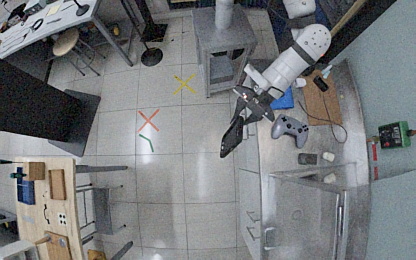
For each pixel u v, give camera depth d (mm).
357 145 651
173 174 1461
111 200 1431
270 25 1615
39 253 646
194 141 1502
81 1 880
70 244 663
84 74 1641
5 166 1504
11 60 1072
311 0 259
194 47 1655
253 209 874
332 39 688
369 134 602
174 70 1616
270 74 364
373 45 500
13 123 853
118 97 1589
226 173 1453
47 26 861
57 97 1254
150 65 1620
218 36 840
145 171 1470
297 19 303
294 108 709
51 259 627
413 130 334
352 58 650
